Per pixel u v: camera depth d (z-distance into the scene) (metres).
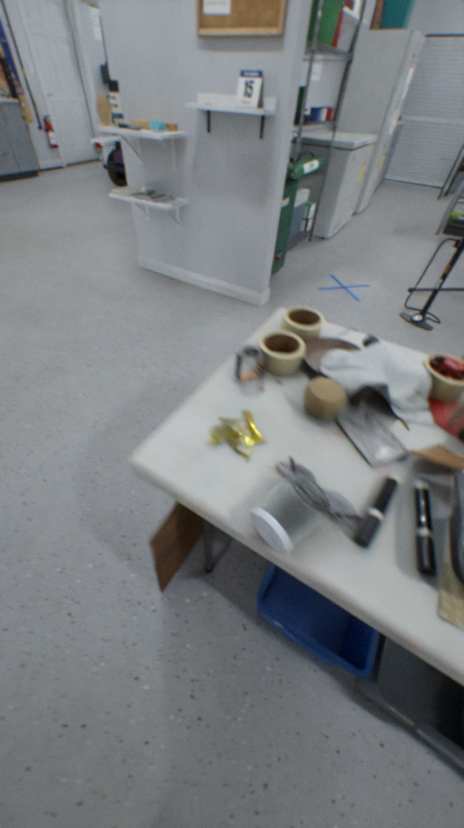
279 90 1.490
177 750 0.758
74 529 1.119
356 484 0.465
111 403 1.560
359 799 0.717
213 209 2.042
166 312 2.196
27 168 4.741
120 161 4.112
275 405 0.574
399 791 0.727
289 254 3.058
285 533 0.353
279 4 1.306
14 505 1.172
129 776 0.727
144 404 1.564
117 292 2.374
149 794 0.710
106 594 0.982
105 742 0.763
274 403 0.577
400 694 0.819
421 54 4.673
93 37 5.079
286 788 0.724
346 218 3.628
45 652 0.877
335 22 2.045
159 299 2.323
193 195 2.056
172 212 2.221
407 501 0.449
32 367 1.728
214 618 0.949
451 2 4.262
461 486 0.396
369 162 3.694
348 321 2.209
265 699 0.828
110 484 1.248
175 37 1.577
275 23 1.347
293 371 0.637
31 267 2.621
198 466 0.476
